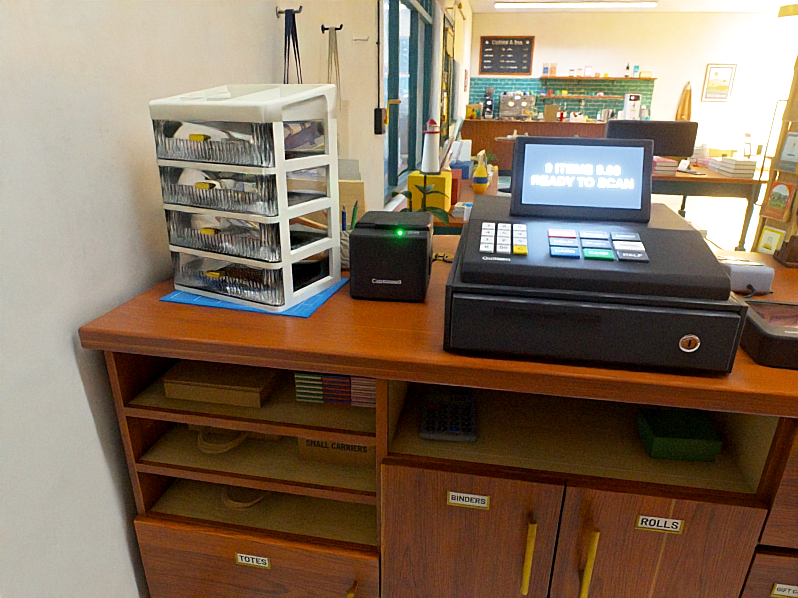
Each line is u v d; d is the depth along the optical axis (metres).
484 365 0.777
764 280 1.046
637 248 0.794
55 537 0.888
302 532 1.023
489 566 0.926
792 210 2.586
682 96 10.274
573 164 0.909
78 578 0.948
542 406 1.054
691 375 0.753
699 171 4.211
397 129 4.102
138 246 1.052
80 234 0.899
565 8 9.781
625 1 8.927
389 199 3.978
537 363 0.783
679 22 9.894
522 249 0.801
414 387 1.118
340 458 1.014
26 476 0.822
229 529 1.030
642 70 10.280
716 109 10.283
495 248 0.815
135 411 0.968
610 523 0.851
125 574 1.080
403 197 4.127
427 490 0.892
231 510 1.075
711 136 10.462
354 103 2.526
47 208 0.827
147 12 1.022
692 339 0.727
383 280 0.995
